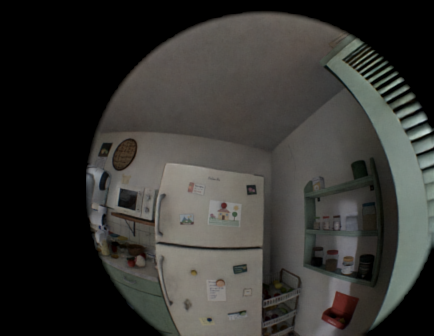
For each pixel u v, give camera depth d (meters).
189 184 0.525
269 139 1.363
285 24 0.185
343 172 0.637
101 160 0.490
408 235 0.080
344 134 0.624
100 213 0.242
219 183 0.598
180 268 0.406
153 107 0.633
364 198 0.492
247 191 0.654
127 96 0.343
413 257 0.057
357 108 0.500
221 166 1.297
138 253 0.532
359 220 0.500
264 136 1.307
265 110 0.923
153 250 0.697
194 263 0.447
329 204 0.715
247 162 1.452
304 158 1.000
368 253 0.398
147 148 0.911
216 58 0.405
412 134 0.076
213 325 0.347
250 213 0.636
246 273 0.544
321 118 0.814
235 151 1.413
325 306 0.487
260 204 0.673
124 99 0.345
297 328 0.573
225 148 1.363
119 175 0.679
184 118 0.906
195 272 0.425
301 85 0.635
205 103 0.785
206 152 1.249
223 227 0.558
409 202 0.090
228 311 0.426
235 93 0.729
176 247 0.431
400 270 0.070
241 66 0.497
